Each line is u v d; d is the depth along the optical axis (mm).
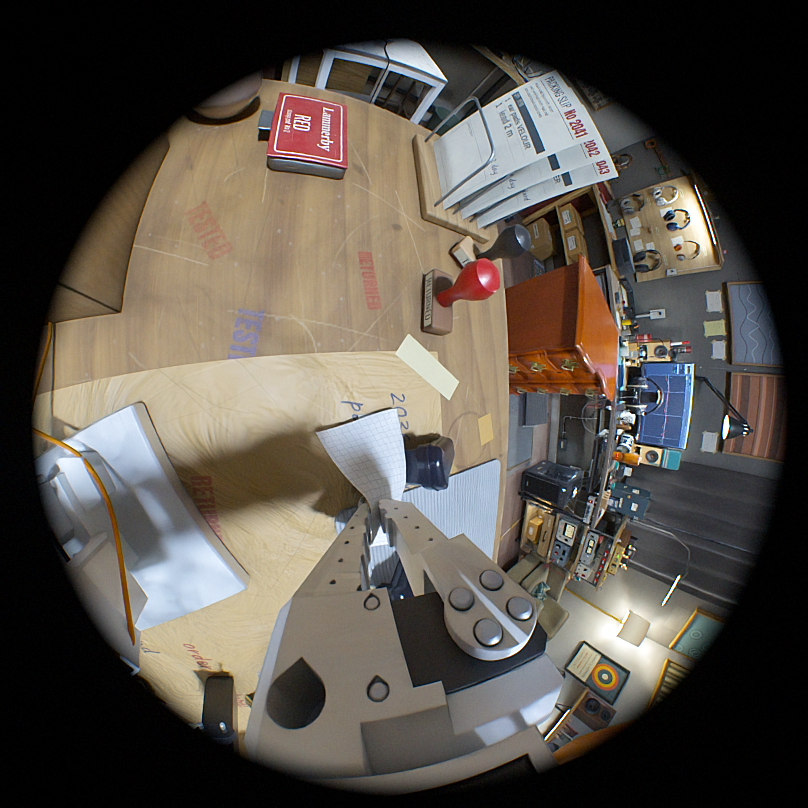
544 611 1542
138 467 80
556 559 1592
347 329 154
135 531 78
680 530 1045
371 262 155
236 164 88
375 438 150
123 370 79
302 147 97
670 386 981
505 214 170
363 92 687
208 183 82
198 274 96
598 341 736
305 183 117
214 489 116
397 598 148
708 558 763
